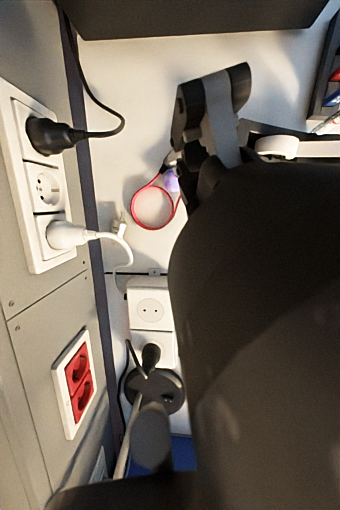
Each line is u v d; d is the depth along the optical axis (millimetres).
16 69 194
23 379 205
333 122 210
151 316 335
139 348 357
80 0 220
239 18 235
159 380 413
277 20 236
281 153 248
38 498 230
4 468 219
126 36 266
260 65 271
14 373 196
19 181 189
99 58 292
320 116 267
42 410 232
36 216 209
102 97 305
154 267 370
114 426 640
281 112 283
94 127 318
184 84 63
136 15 236
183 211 336
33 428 221
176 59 281
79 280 309
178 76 286
